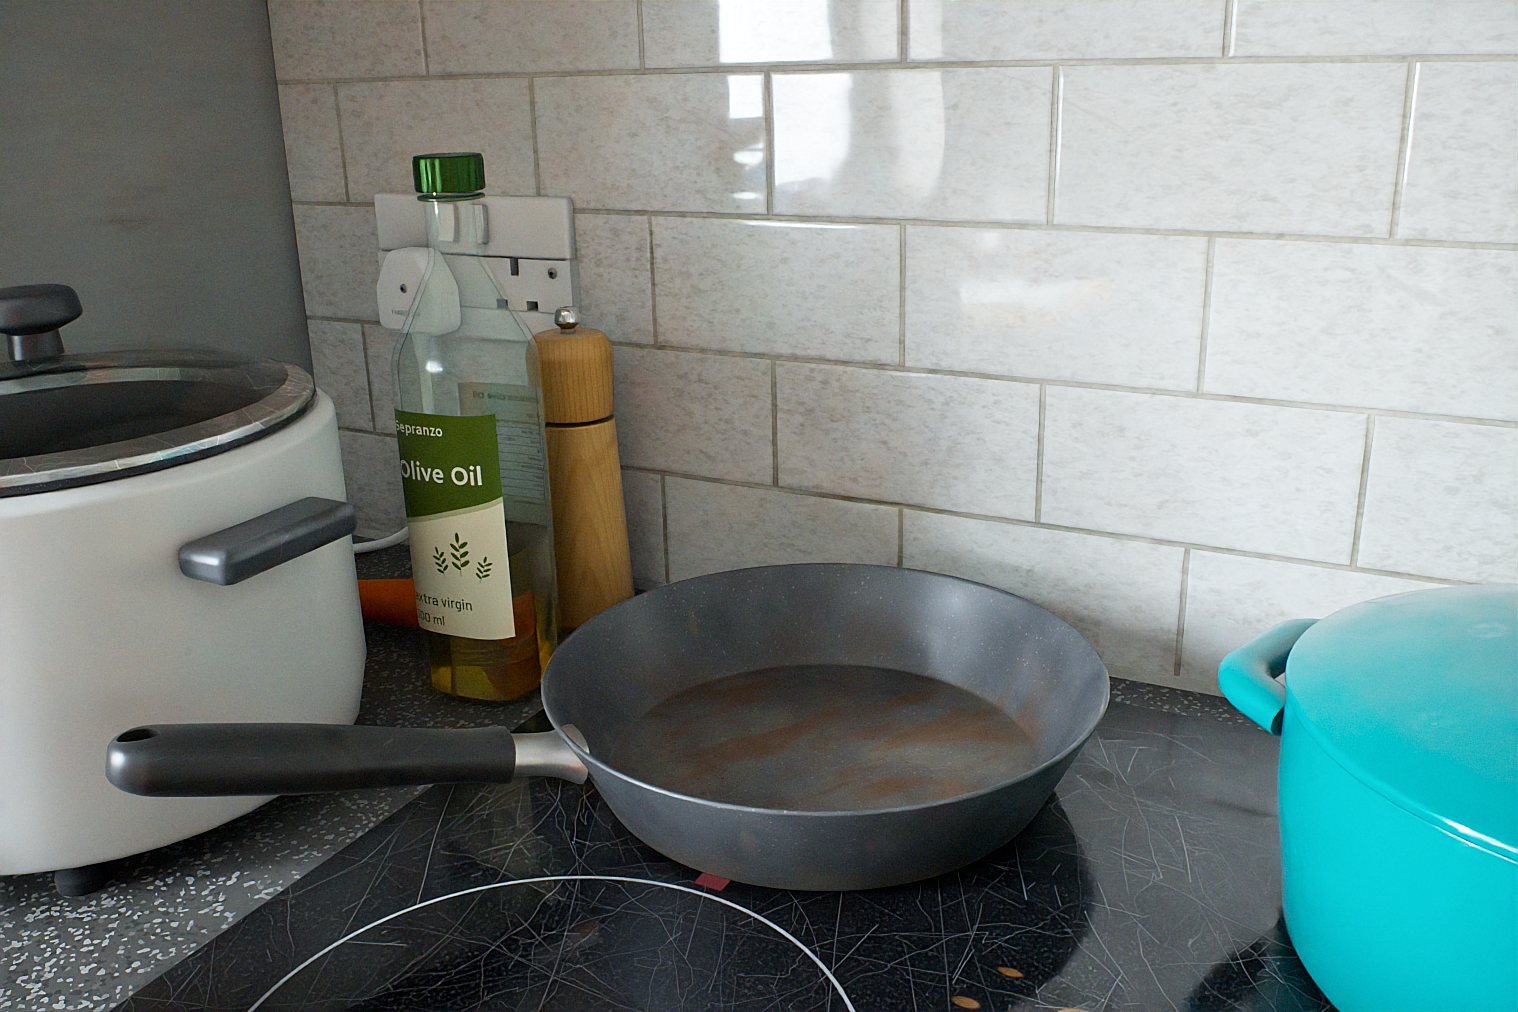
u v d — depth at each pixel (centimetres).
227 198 81.0
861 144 66.0
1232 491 62.3
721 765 57.8
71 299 54.3
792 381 71.8
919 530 70.8
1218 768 57.4
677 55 69.3
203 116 78.6
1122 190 60.7
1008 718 61.2
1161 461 63.5
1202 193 59.1
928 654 65.7
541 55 73.2
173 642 49.8
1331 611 61.7
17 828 49.1
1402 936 37.9
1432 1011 37.8
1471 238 54.5
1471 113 53.2
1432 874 36.6
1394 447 58.3
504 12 73.6
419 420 61.9
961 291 65.8
